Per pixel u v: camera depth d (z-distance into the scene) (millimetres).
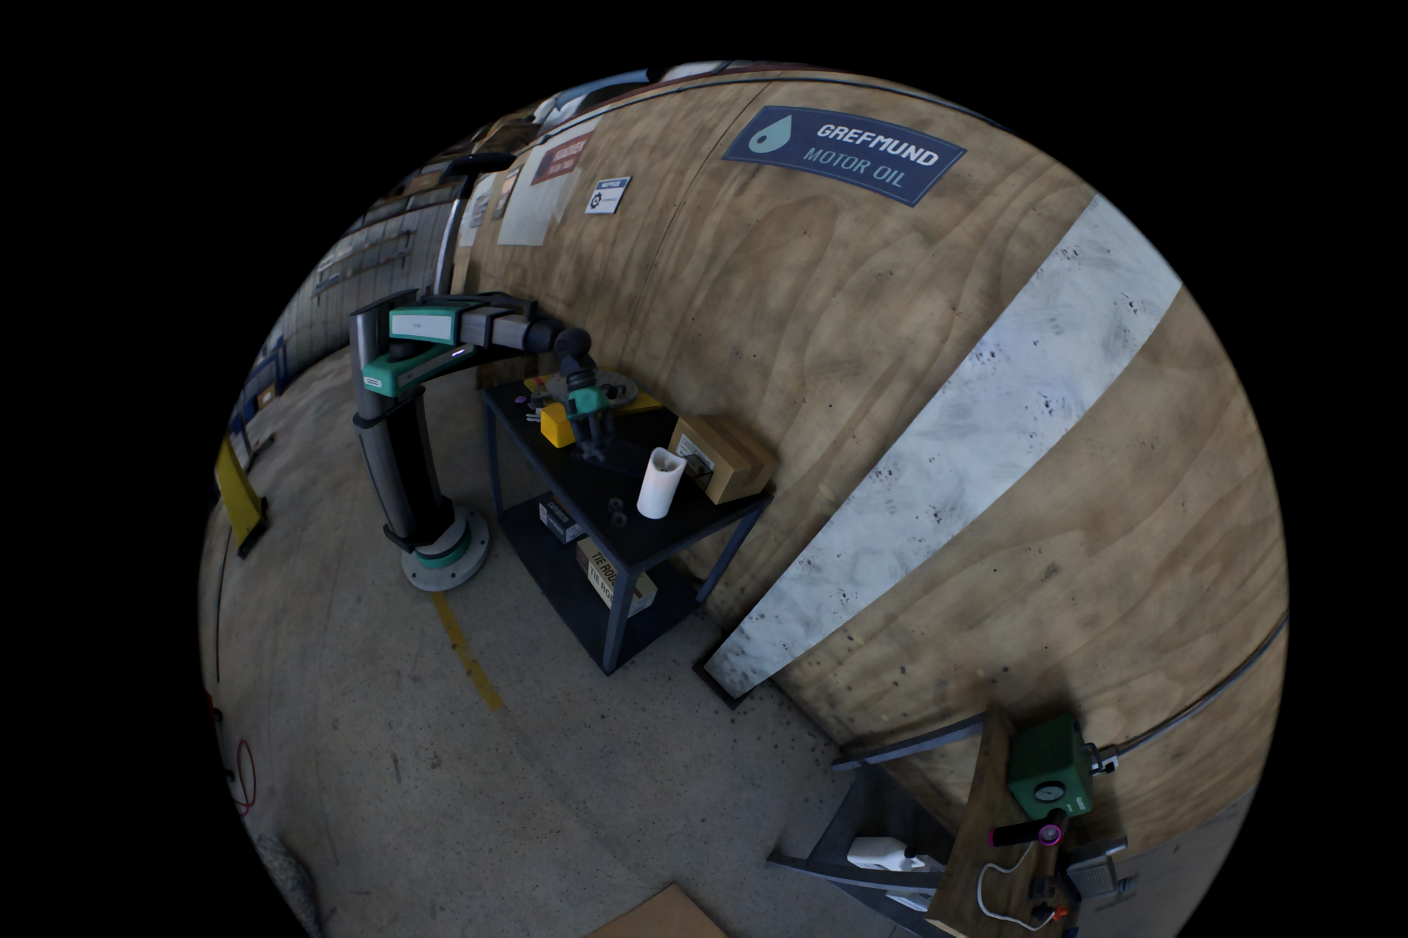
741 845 1085
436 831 620
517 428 685
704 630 1539
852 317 595
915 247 383
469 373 1770
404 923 300
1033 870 522
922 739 1018
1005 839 486
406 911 344
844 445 815
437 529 1011
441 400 1507
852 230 426
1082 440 413
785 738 1418
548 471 662
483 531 1226
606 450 747
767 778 1283
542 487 1548
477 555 1162
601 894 786
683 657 1423
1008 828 502
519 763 916
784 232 507
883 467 557
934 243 349
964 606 823
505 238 913
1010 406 349
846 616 802
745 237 562
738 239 574
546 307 1130
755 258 600
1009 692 828
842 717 1383
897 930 1024
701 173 413
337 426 906
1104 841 436
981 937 362
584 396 497
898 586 933
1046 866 549
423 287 1585
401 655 842
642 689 1272
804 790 1315
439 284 343
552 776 949
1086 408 255
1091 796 468
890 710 1191
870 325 585
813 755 1426
